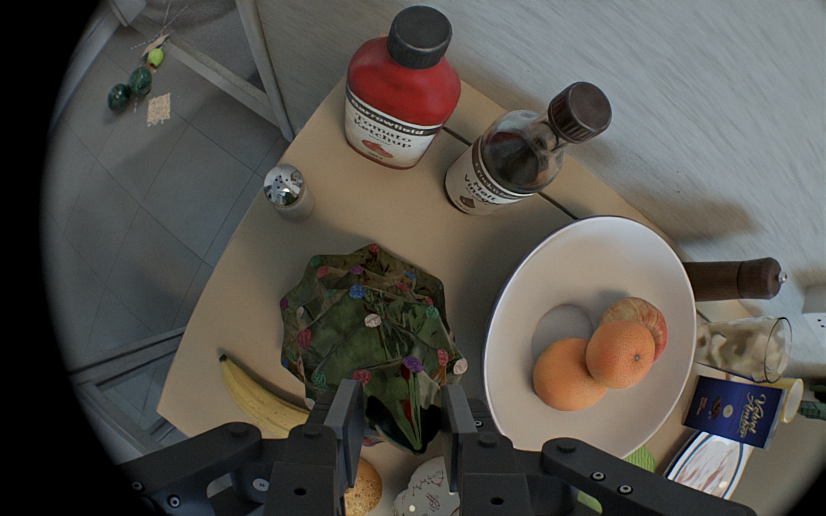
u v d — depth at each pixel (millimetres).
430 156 400
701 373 482
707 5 188
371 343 154
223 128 998
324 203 362
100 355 326
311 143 365
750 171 292
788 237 324
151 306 857
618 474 67
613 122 356
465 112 418
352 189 372
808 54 159
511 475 64
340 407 98
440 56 209
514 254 414
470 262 398
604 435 354
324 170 366
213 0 1011
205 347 305
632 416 365
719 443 467
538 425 351
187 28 973
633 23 240
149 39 917
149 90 910
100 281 793
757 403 352
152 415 791
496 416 296
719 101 253
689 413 455
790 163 248
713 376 490
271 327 331
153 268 876
